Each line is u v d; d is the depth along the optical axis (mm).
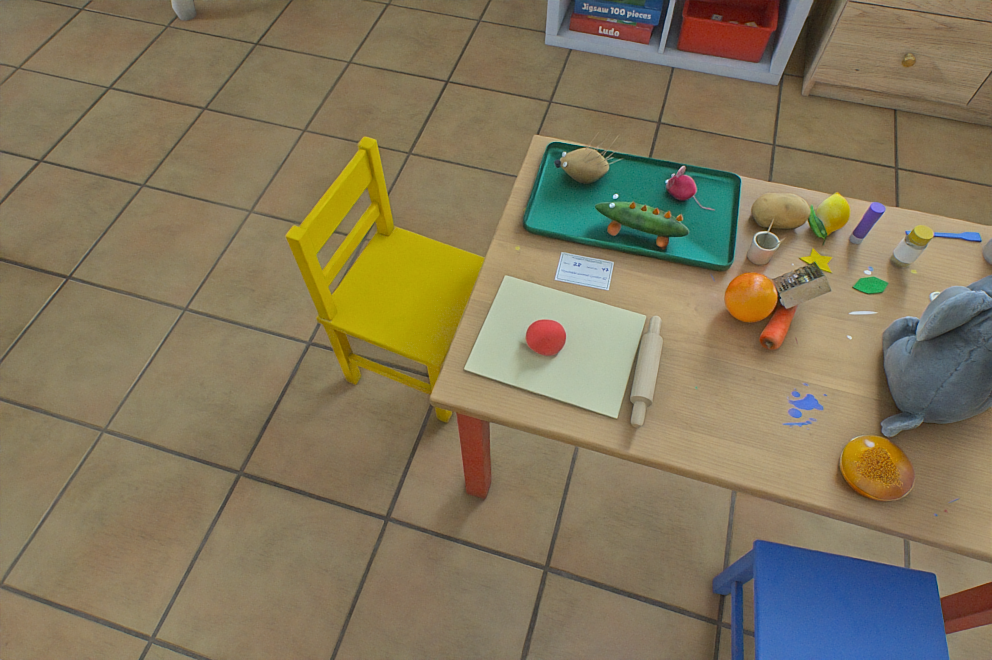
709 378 993
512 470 1438
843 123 2021
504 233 1148
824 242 1132
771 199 1124
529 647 1252
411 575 1323
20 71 2180
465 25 2303
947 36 1806
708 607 1287
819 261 1108
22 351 1608
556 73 2159
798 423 953
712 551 1344
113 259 1759
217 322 1649
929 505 889
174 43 2257
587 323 1043
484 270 1105
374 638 1262
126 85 2140
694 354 1016
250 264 1746
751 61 2116
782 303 1024
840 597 1033
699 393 980
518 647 1252
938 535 868
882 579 1047
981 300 823
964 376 867
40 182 1911
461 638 1260
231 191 1888
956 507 887
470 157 1955
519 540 1358
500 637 1261
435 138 1999
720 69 2129
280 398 1537
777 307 1061
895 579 1047
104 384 1559
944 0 1737
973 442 936
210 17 2336
